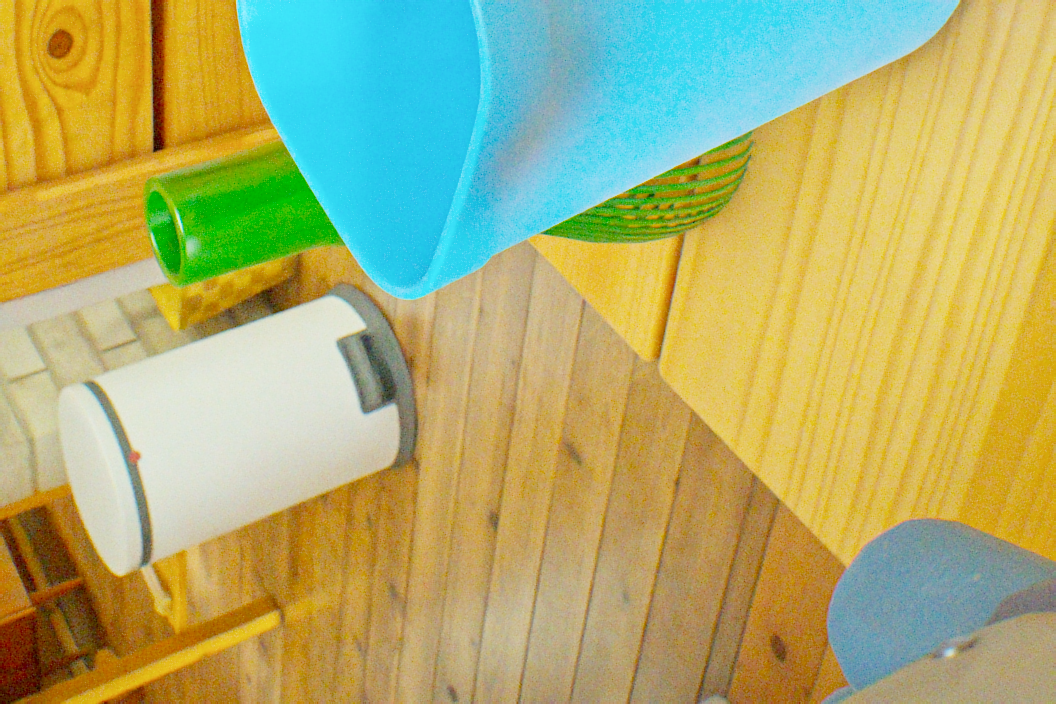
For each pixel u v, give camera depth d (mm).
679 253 330
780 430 308
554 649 1961
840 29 223
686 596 1670
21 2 692
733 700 1633
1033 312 246
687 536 1645
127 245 775
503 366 1923
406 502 2268
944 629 104
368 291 2232
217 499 2073
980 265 254
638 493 1712
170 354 2181
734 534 1570
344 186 232
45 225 743
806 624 1497
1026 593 76
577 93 193
